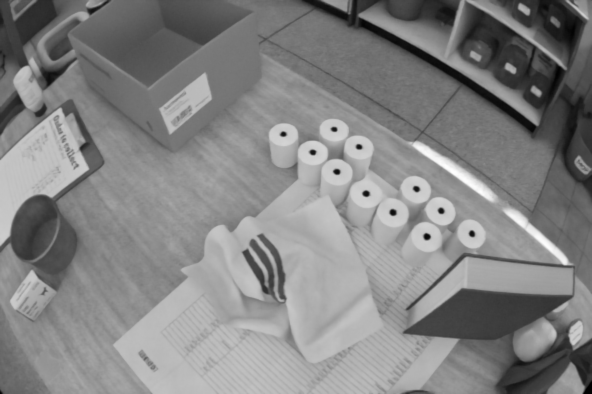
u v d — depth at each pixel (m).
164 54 0.748
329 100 0.674
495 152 1.665
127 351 0.457
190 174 0.600
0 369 1.068
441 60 1.853
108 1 0.644
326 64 1.958
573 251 1.378
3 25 1.053
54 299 0.490
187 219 0.560
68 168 0.608
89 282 0.508
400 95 1.842
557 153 1.659
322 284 0.473
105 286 0.506
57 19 2.441
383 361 0.451
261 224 0.506
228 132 0.641
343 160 0.570
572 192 1.538
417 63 1.968
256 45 0.632
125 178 0.599
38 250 0.522
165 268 0.521
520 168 1.618
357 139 0.556
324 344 0.431
